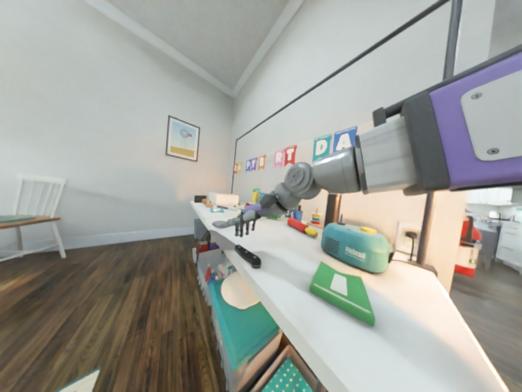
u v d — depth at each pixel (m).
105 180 1.473
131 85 1.531
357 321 0.182
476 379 0.126
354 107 0.759
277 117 1.360
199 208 0.999
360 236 0.334
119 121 1.498
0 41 0.984
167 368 0.554
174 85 1.824
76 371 0.505
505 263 2.270
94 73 1.331
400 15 0.602
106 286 0.935
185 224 2.129
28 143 1.120
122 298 0.859
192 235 2.148
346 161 0.158
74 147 1.298
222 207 1.116
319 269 0.302
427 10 0.389
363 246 0.319
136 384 0.496
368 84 0.704
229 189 2.428
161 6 1.299
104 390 0.469
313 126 0.991
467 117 0.089
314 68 1.004
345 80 0.807
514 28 1.146
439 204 0.491
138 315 0.763
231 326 0.561
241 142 2.091
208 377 0.543
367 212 0.685
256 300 0.607
